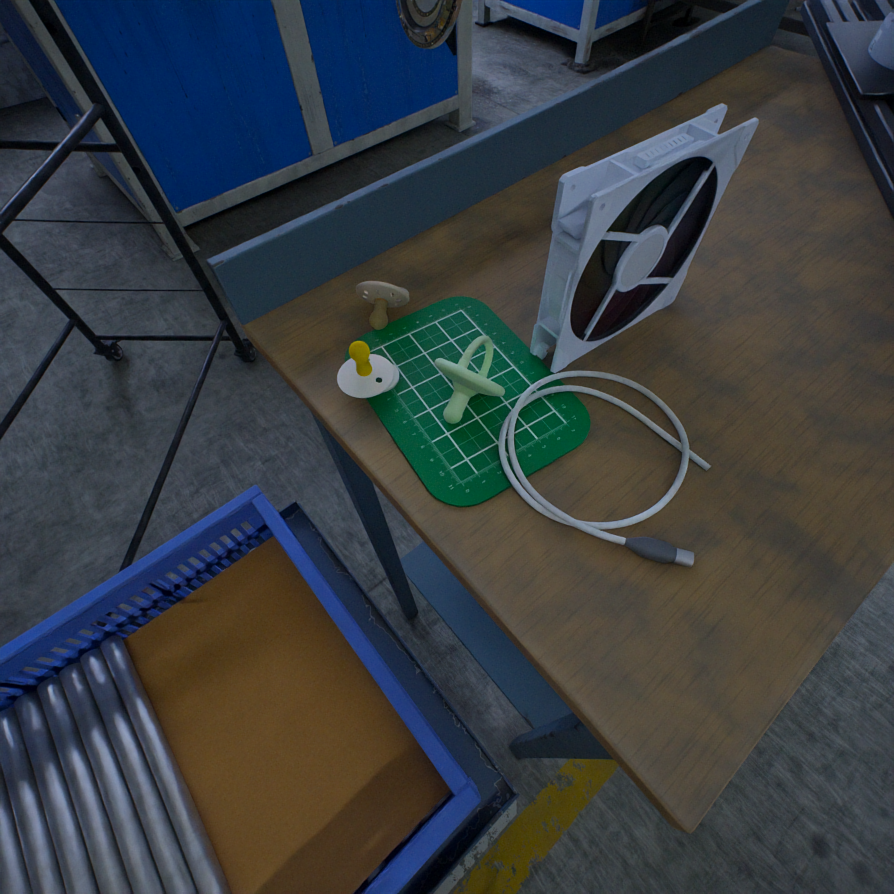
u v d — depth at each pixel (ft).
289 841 1.540
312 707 1.735
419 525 1.038
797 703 3.668
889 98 1.716
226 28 5.544
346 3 6.134
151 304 6.210
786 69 2.095
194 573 1.926
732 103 1.967
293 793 1.604
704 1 8.804
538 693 2.823
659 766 0.798
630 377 1.234
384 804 1.581
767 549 0.987
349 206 1.340
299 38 6.025
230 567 2.017
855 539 0.994
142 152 5.743
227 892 1.453
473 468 1.094
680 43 1.815
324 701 1.744
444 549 1.005
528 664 2.907
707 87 2.045
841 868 3.194
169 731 1.709
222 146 6.220
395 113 7.435
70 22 4.813
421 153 8.002
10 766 1.621
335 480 4.782
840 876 3.175
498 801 1.739
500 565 0.984
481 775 1.780
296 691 1.763
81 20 4.849
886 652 3.844
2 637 4.081
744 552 0.985
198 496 4.726
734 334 1.304
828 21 2.101
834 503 1.037
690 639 0.900
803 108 1.921
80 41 4.922
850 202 1.595
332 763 1.644
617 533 1.013
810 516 1.022
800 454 1.102
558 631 0.913
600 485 1.074
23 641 1.608
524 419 1.162
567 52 9.886
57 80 5.540
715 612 0.924
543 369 1.243
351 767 1.637
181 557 1.812
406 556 3.285
